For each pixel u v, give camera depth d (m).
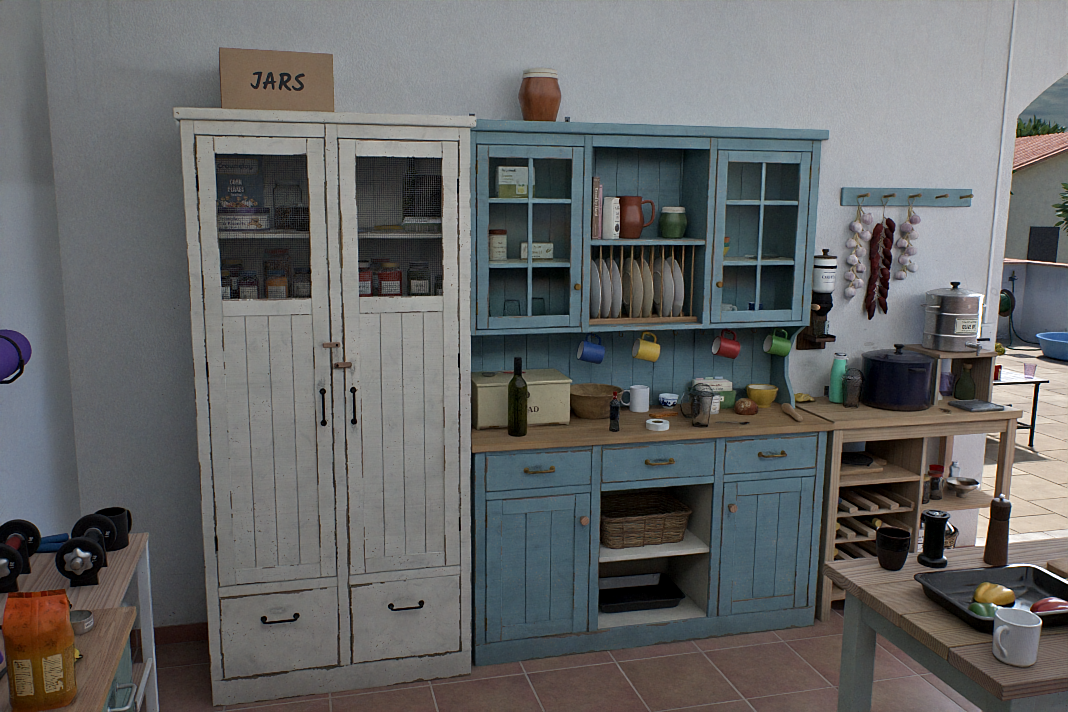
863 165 4.051
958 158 4.165
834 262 3.955
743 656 3.587
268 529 3.144
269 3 3.335
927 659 2.040
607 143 3.449
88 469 3.452
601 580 3.955
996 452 6.527
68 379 3.355
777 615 3.793
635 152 3.754
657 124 3.781
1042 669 1.802
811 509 3.745
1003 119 4.181
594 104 3.700
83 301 3.349
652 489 4.039
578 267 3.503
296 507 3.156
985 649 1.881
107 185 3.303
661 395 3.952
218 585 3.172
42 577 2.299
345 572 3.233
